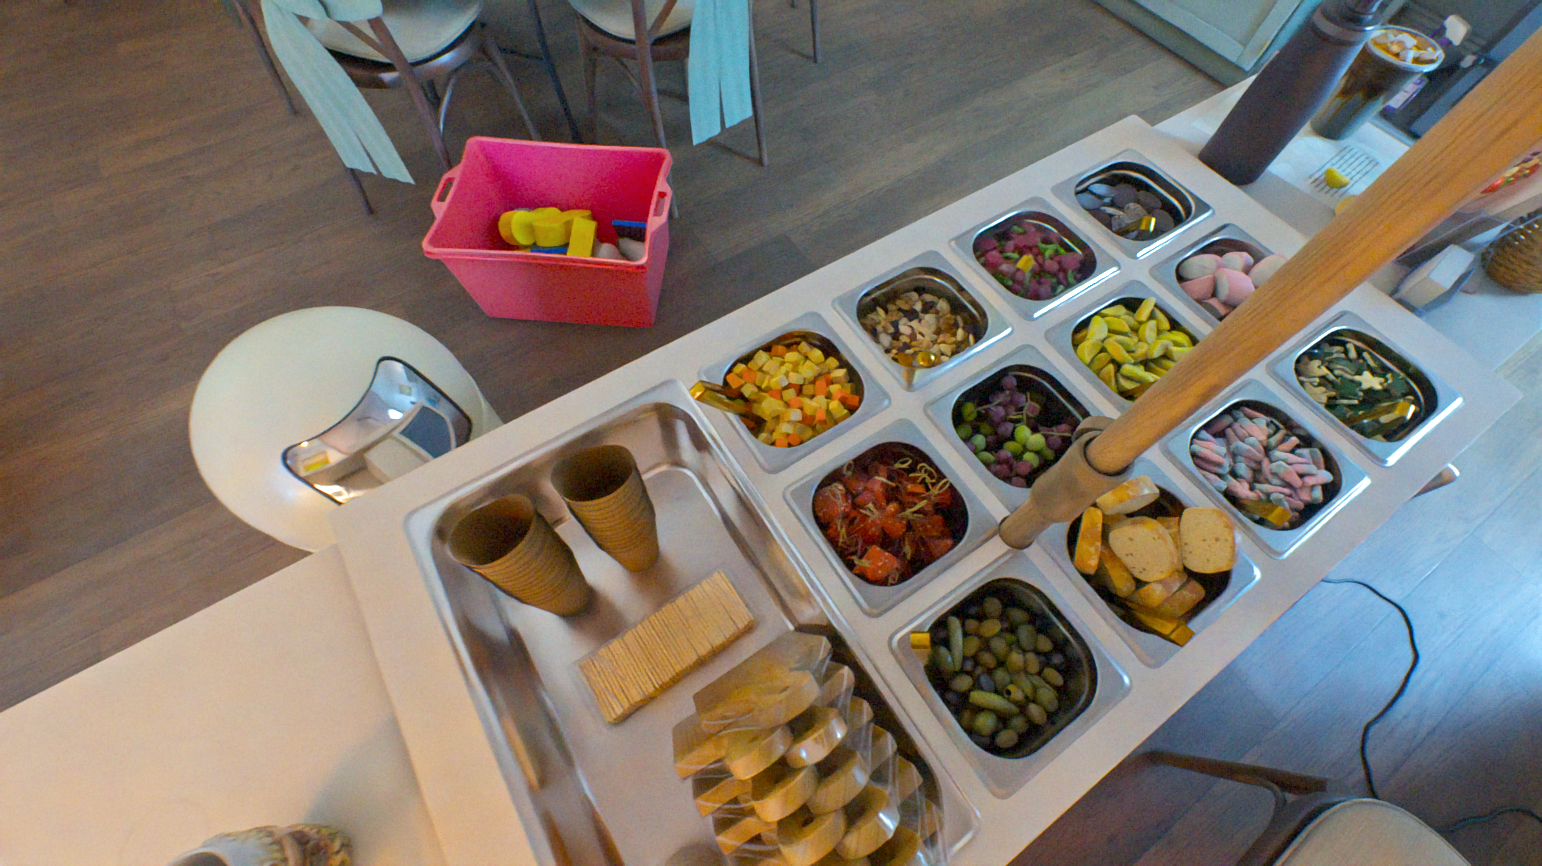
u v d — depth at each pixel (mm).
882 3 2522
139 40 2291
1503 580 1453
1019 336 755
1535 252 785
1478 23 2027
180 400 1593
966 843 508
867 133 2144
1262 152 865
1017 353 738
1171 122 982
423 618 584
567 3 2469
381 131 1546
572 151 1648
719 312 1766
